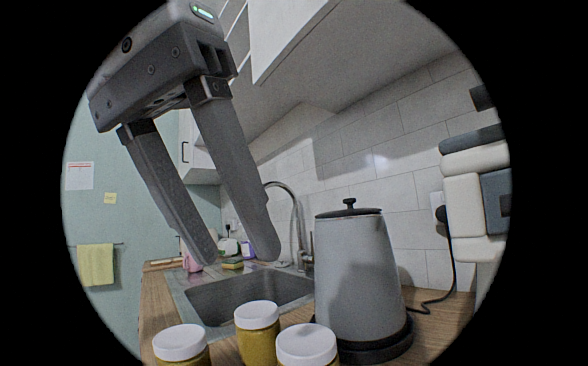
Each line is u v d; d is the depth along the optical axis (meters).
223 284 0.734
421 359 0.215
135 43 0.070
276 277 0.811
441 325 0.281
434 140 0.432
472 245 0.118
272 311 0.281
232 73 0.097
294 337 0.210
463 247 0.123
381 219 0.284
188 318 0.421
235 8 0.780
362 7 0.285
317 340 0.199
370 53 0.399
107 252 1.097
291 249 0.880
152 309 0.477
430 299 0.383
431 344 0.241
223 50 0.092
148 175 0.113
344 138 0.644
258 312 0.282
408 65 0.439
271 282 0.828
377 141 0.552
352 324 0.258
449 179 0.132
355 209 0.318
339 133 0.660
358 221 0.283
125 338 1.080
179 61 0.070
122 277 1.175
